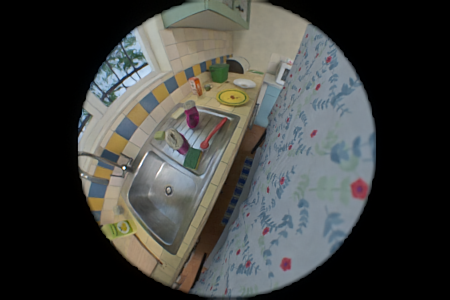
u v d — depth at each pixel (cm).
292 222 8.6
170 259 14.4
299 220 7.6
